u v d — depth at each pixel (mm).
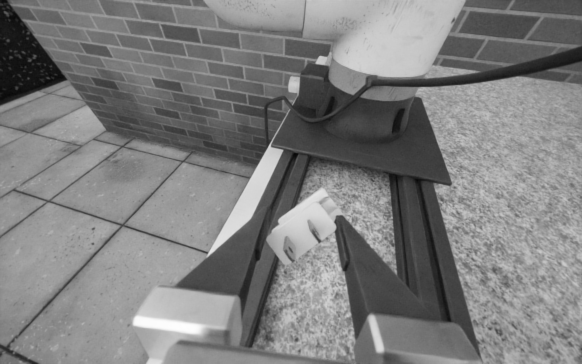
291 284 211
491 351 180
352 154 287
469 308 202
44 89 2338
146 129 1675
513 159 364
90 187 1405
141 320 56
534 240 256
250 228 99
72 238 1154
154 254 1110
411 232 214
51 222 1216
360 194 297
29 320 895
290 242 108
